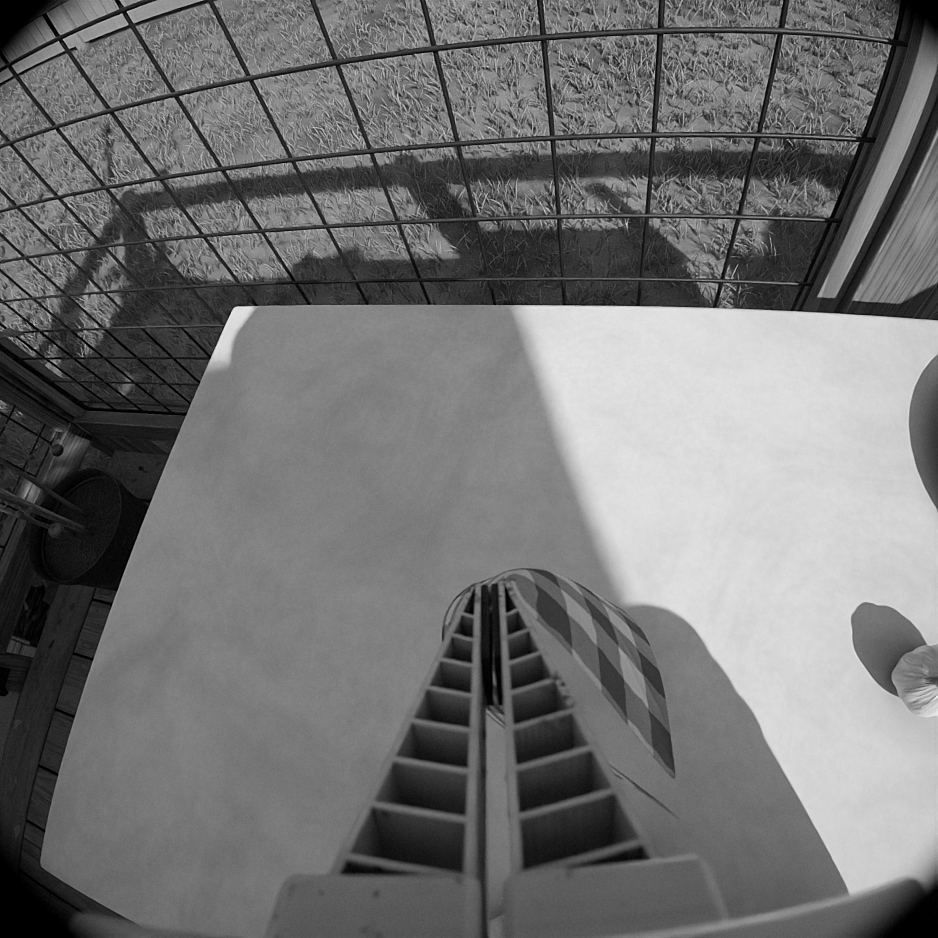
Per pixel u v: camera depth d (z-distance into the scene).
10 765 1.187
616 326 0.519
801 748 0.343
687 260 1.980
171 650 0.458
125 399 1.406
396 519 0.474
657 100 0.480
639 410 0.476
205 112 3.266
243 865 0.372
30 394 1.285
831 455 0.426
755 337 0.486
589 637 0.186
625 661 0.206
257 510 0.504
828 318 0.481
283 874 0.365
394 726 0.400
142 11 4.373
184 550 0.500
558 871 0.065
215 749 0.414
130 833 0.394
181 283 2.491
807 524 0.407
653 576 0.413
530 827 0.078
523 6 3.100
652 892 0.060
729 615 0.390
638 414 0.474
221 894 0.364
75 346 2.418
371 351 0.562
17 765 1.184
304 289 2.261
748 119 2.265
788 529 0.408
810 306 0.644
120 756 0.424
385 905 0.062
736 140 2.218
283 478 0.514
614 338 0.514
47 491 1.099
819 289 0.613
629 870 0.064
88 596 1.359
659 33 0.420
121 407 1.396
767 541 0.407
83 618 1.333
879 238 0.519
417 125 2.649
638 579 0.414
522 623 0.133
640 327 0.514
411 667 0.416
